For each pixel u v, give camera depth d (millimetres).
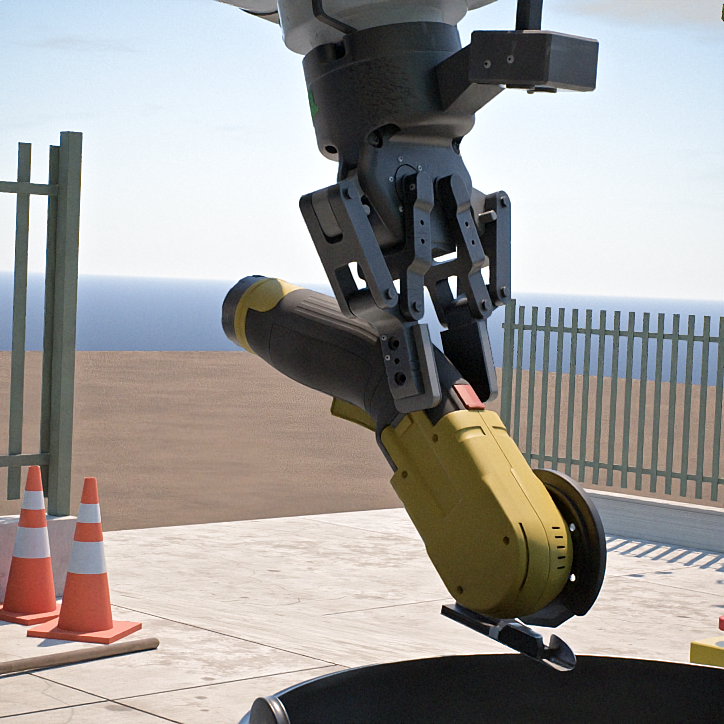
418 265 833
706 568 11880
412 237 833
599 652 9031
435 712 859
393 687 846
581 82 814
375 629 8111
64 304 6588
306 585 10613
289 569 11157
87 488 5935
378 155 834
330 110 845
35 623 6077
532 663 879
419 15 848
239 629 6418
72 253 6598
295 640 6388
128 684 5267
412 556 11875
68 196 6571
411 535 12835
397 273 841
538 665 880
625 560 12081
